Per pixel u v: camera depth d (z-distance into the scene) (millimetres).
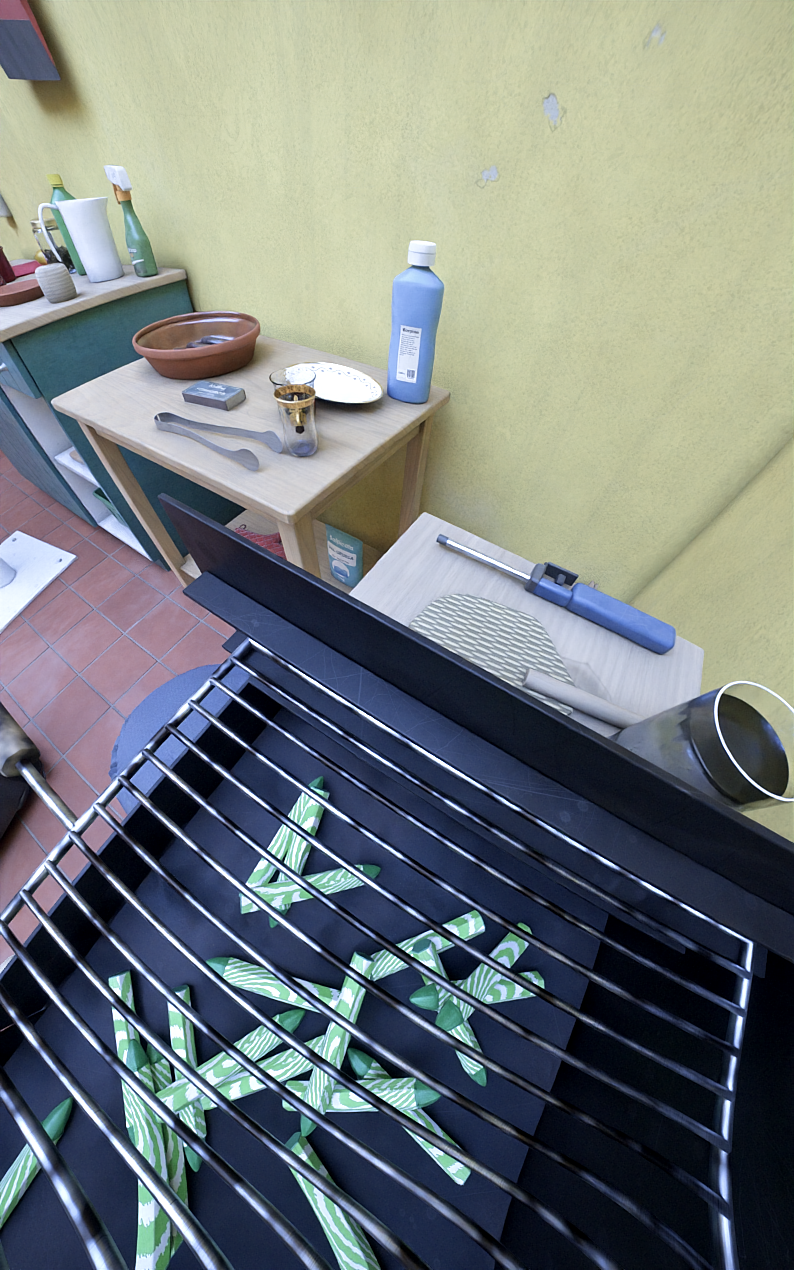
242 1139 193
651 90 313
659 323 484
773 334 416
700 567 610
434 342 576
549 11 308
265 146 525
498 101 372
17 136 715
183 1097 184
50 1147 97
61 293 629
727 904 120
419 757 201
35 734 952
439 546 394
